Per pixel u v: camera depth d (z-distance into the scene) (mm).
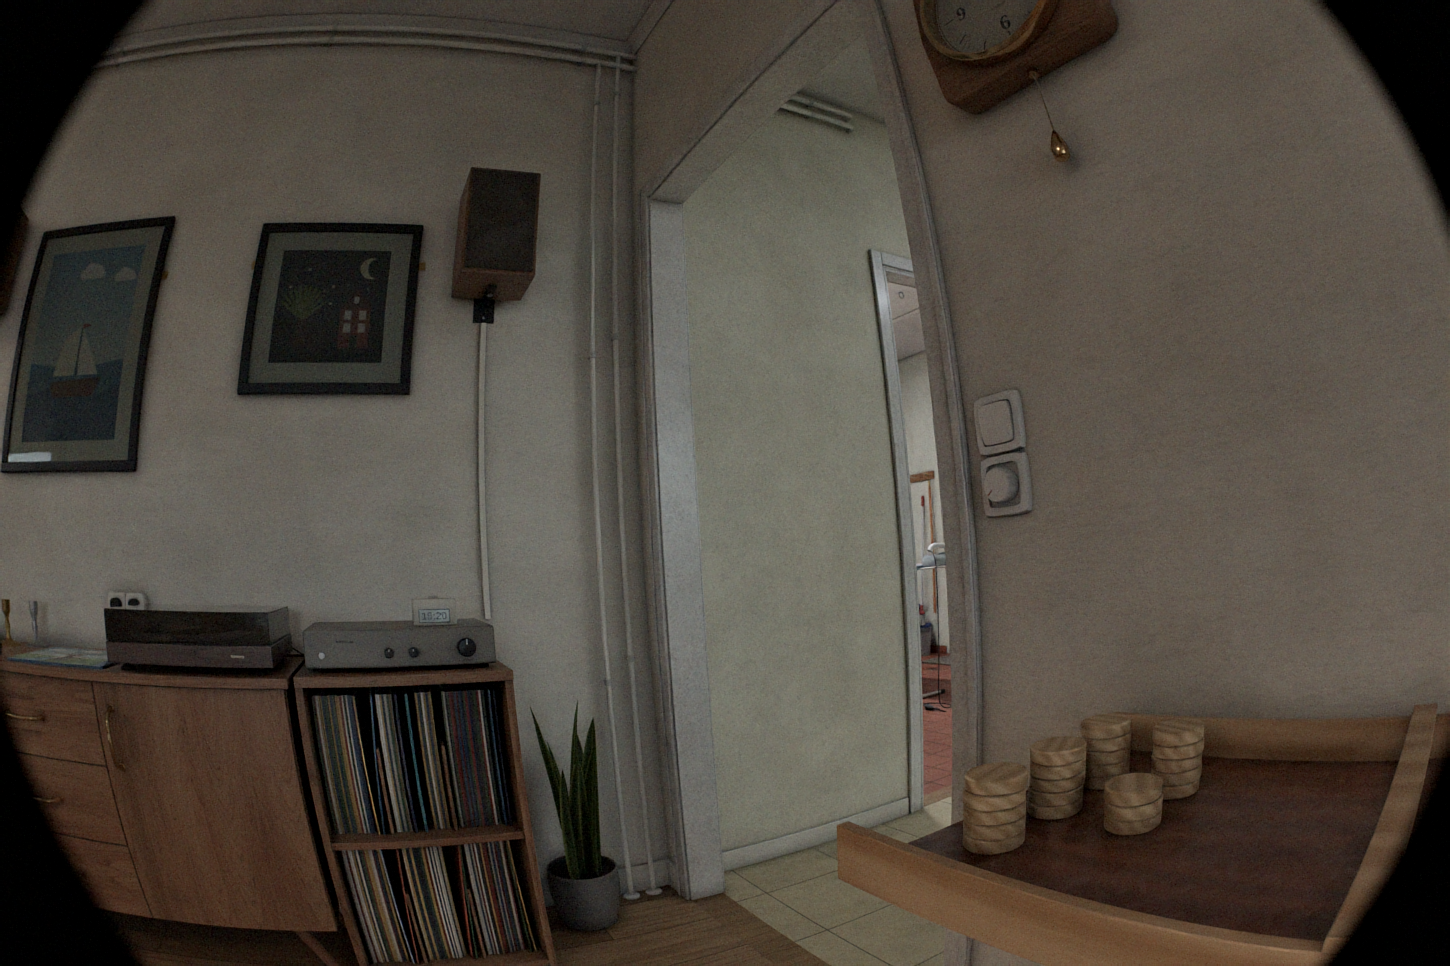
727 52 1542
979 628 908
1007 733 856
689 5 1756
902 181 1013
